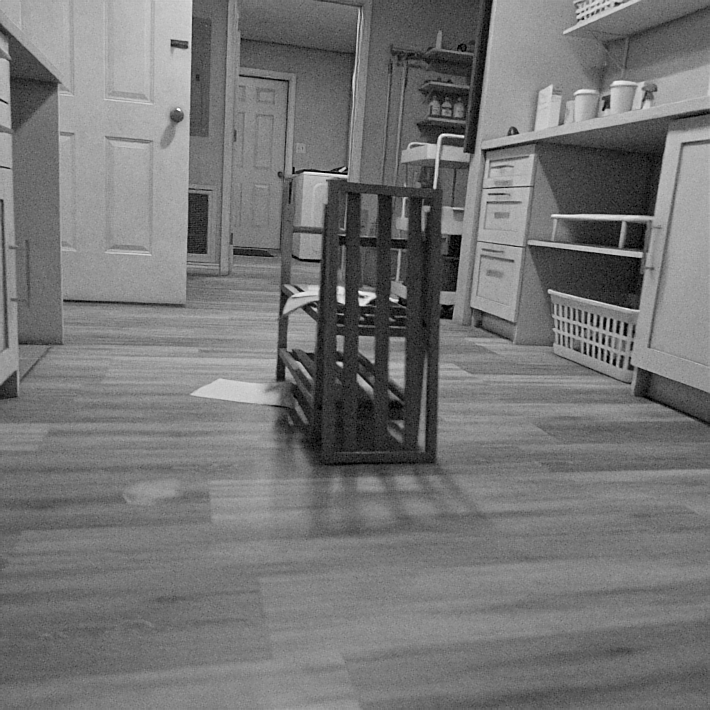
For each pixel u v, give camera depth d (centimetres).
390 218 148.1
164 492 124.6
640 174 304.6
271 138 838.9
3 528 107.1
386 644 85.2
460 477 143.0
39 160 225.6
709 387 191.8
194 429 160.7
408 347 149.4
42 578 94.1
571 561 110.2
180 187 336.2
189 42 322.8
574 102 267.9
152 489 125.5
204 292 411.1
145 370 212.8
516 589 100.4
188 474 133.9
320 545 109.3
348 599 94.5
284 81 827.2
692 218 200.5
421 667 81.3
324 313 150.8
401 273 515.8
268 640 84.2
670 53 295.6
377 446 147.9
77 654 79.1
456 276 372.3
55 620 85.0
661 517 130.2
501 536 117.2
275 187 852.4
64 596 90.2
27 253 164.9
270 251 855.3
